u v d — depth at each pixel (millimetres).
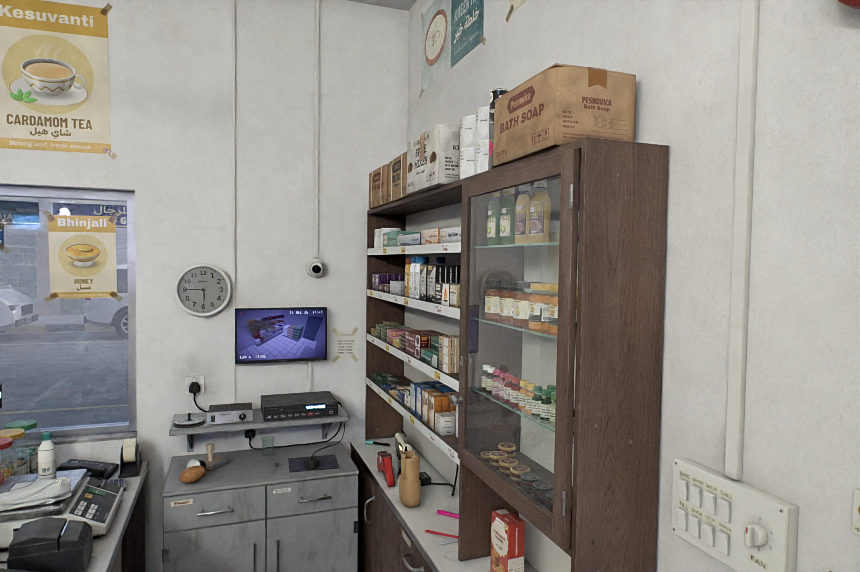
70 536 1673
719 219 1113
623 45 1380
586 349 1179
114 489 2151
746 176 1036
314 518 2481
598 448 1200
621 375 1212
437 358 2020
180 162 2647
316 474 2485
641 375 1230
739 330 1051
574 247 1181
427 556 1821
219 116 2696
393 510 2189
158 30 2592
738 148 1052
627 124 1298
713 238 1126
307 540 2475
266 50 2756
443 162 1882
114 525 1987
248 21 2722
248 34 2725
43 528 1672
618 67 1398
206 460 2574
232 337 2759
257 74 2747
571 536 1206
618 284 1199
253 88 2743
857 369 870
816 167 930
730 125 1088
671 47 1232
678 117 1213
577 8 1560
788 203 976
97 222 2634
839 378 895
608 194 1181
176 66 2624
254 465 2583
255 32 2735
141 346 2624
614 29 1412
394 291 2532
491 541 1713
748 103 1032
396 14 2969
